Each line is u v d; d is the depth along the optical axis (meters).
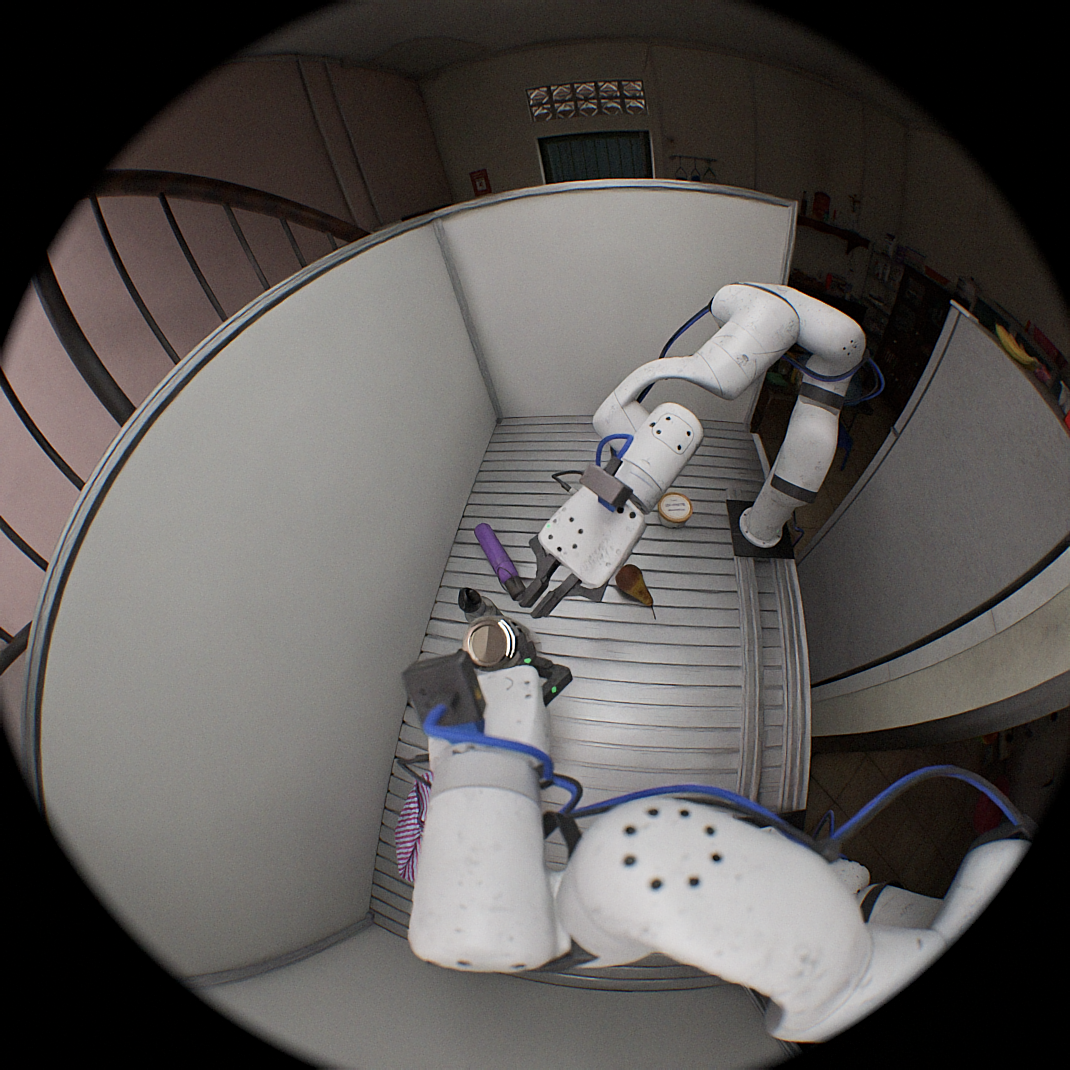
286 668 0.409
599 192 0.532
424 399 0.763
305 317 0.379
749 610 0.685
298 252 0.433
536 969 0.071
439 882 0.099
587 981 0.293
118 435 0.139
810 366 0.400
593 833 0.106
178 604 0.240
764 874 0.066
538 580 0.392
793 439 0.449
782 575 0.709
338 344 0.465
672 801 0.117
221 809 0.221
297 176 0.714
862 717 0.638
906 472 0.611
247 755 0.301
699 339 0.838
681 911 0.062
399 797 0.610
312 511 0.471
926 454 0.514
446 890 0.094
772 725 0.570
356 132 0.833
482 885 0.099
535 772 0.194
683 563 0.822
